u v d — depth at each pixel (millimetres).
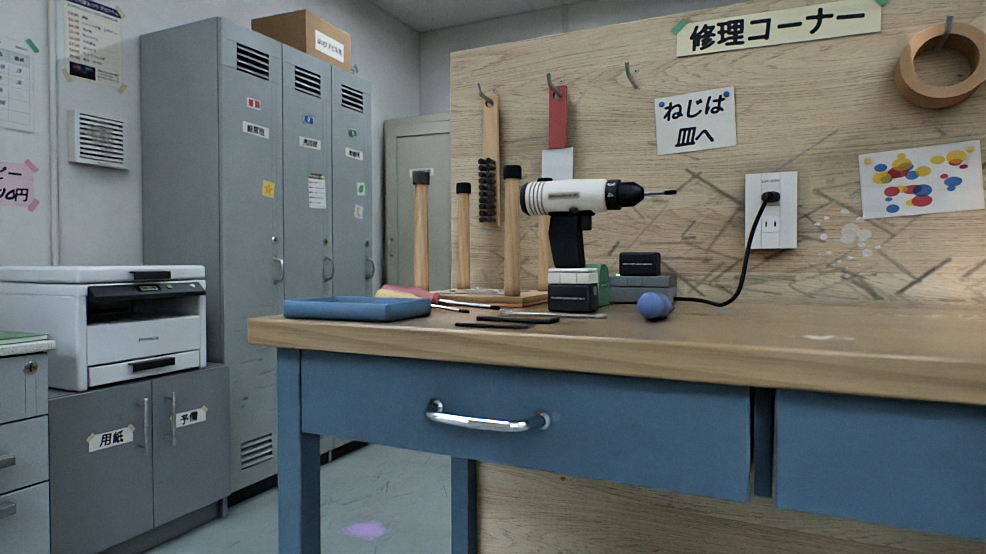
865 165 938
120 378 1814
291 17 2642
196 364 2051
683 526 1068
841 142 952
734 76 1018
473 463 1229
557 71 1153
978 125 877
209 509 2144
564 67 1147
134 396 1844
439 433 690
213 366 2126
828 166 961
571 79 1141
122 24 2324
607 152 1114
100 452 1752
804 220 977
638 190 809
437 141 3654
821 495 524
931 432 489
